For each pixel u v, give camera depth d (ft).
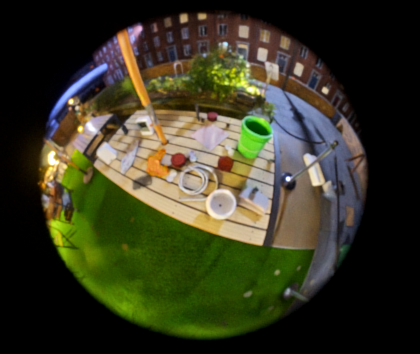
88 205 4.110
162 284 2.570
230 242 3.389
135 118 3.046
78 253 2.344
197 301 2.193
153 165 2.013
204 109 3.804
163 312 1.697
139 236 3.544
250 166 1.930
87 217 3.726
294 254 2.666
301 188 3.981
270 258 2.831
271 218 1.478
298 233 3.071
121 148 2.406
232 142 2.208
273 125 6.031
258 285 2.329
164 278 2.733
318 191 3.749
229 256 3.138
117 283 2.172
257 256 3.000
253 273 2.672
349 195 2.917
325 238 2.458
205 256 3.201
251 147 1.706
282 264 2.592
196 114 2.539
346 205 2.700
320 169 3.999
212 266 2.996
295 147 5.136
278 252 2.915
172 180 1.889
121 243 3.320
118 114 5.460
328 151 1.726
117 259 2.895
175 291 2.434
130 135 2.608
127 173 2.020
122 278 2.425
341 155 4.759
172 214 1.624
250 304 1.846
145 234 3.596
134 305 1.605
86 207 4.034
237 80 2.769
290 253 2.759
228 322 1.331
